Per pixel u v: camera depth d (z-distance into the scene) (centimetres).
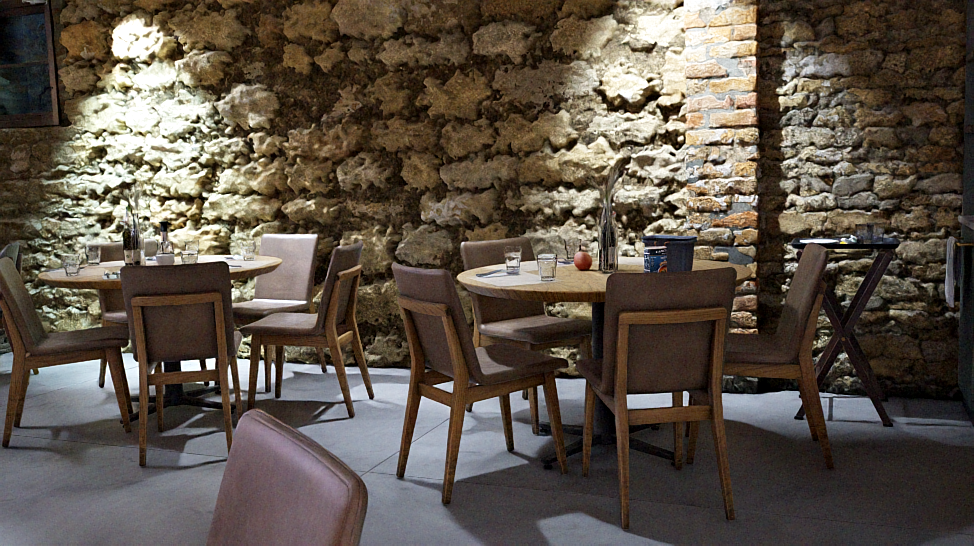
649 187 485.6
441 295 319.0
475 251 437.4
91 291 631.0
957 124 425.5
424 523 306.8
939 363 439.1
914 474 338.2
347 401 442.6
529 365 335.6
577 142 498.3
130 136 611.5
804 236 455.4
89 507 332.8
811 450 370.2
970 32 412.3
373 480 351.8
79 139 624.0
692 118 458.0
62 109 628.2
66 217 635.8
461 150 519.8
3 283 403.7
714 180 457.1
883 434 388.4
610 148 491.2
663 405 447.3
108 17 606.1
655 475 346.6
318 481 108.0
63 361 418.8
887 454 362.0
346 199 556.7
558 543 286.7
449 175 523.0
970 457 355.1
